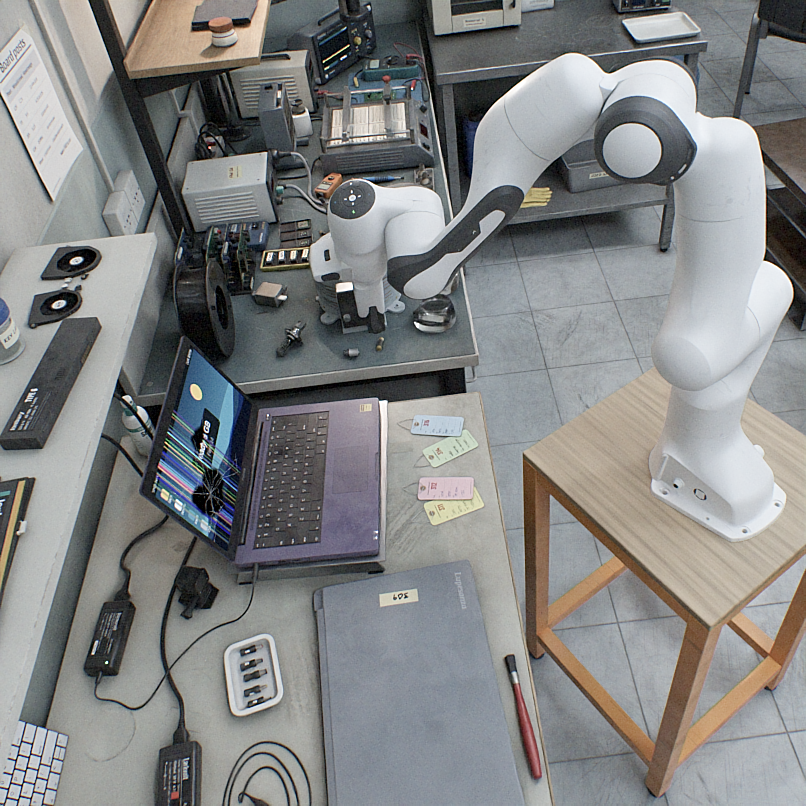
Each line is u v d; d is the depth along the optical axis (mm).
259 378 1593
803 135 2731
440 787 1012
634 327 2748
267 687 1147
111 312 1077
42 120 1378
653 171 941
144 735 1115
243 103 2384
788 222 2843
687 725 1444
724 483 1248
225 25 1640
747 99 3852
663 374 1104
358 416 1440
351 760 1045
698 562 1240
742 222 998
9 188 1247
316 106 2405
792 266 2664
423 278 1161
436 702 1091
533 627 1817
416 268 1152
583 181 2918
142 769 1082
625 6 2641
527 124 1016
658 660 1899
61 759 1095
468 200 1091
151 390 1593
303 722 1111
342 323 1659
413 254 1158
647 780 1666
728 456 1253
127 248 1186
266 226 1948
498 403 2540
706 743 1756
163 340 1703
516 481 2310
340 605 1208
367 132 2154
